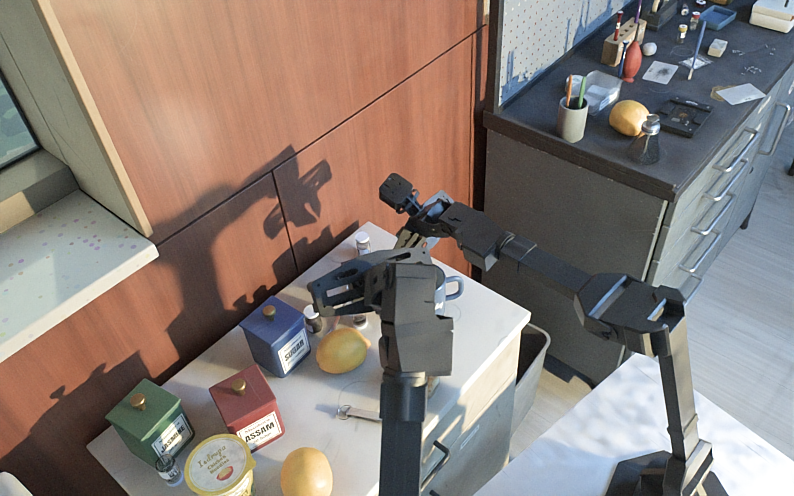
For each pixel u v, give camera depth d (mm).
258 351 1148
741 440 1184
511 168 1668
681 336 868
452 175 1703
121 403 1034
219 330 1273
